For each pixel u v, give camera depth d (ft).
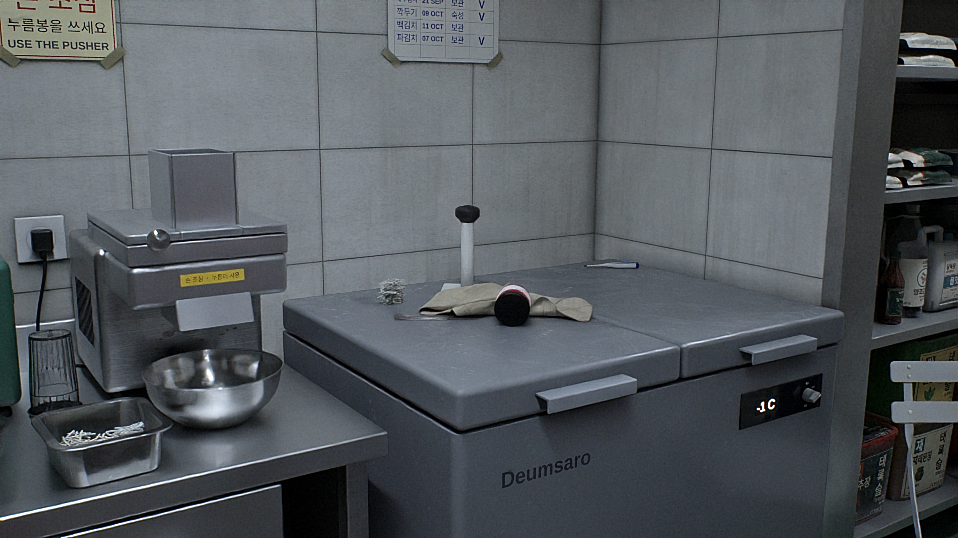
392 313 5.730
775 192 6.334
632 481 5.026
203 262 4.548
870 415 8.975
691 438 5.244
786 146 6.219
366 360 5.060
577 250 7.934
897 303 8.206
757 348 5.321
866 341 6.234
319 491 5.858
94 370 5.120
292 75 6.239
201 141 5.968
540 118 7.477
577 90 7.645
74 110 5.512
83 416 4.331
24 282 5.513
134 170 5.763
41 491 3.902
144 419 4.347
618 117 7.604
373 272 6.842
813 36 5.955
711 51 6.691
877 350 8.866
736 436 5.471
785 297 6.351
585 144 7.789
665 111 7.143
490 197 7.327
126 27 5.599
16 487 3.940
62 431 4.277
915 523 6.344
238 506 4.216
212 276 4.573
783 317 5.690
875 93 5.832
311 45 6.280
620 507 5.006
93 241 5.017
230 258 4.630
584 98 7.701
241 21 5.985
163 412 4.532
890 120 5.971
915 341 8.561
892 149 8.138
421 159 6.914
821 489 6.066
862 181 5.909
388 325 5.434
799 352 5.473
